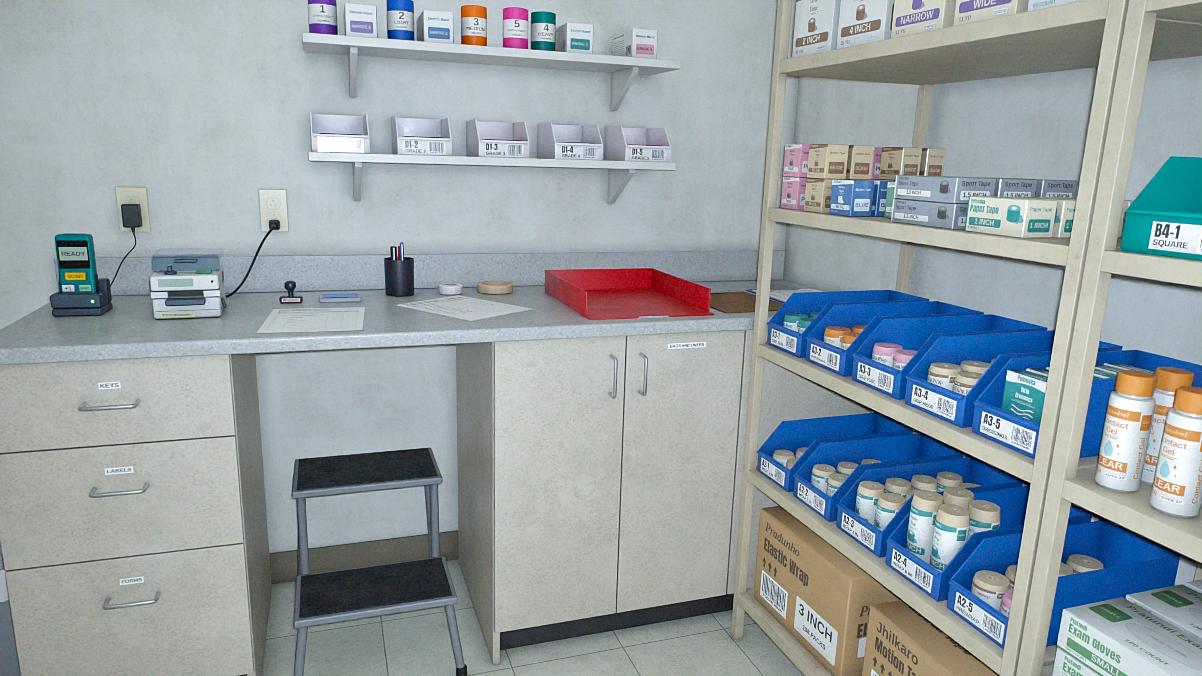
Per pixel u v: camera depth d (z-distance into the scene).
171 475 1.672
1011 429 1.290
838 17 1.692
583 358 1.918
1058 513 1.185
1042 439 1.204
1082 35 1.217
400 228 2.290
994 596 1.387
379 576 2.033
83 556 1.651
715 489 2.127
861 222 1.590
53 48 1.931
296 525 2.384
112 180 2.032
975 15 1.323
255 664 1.851
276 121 2.124
